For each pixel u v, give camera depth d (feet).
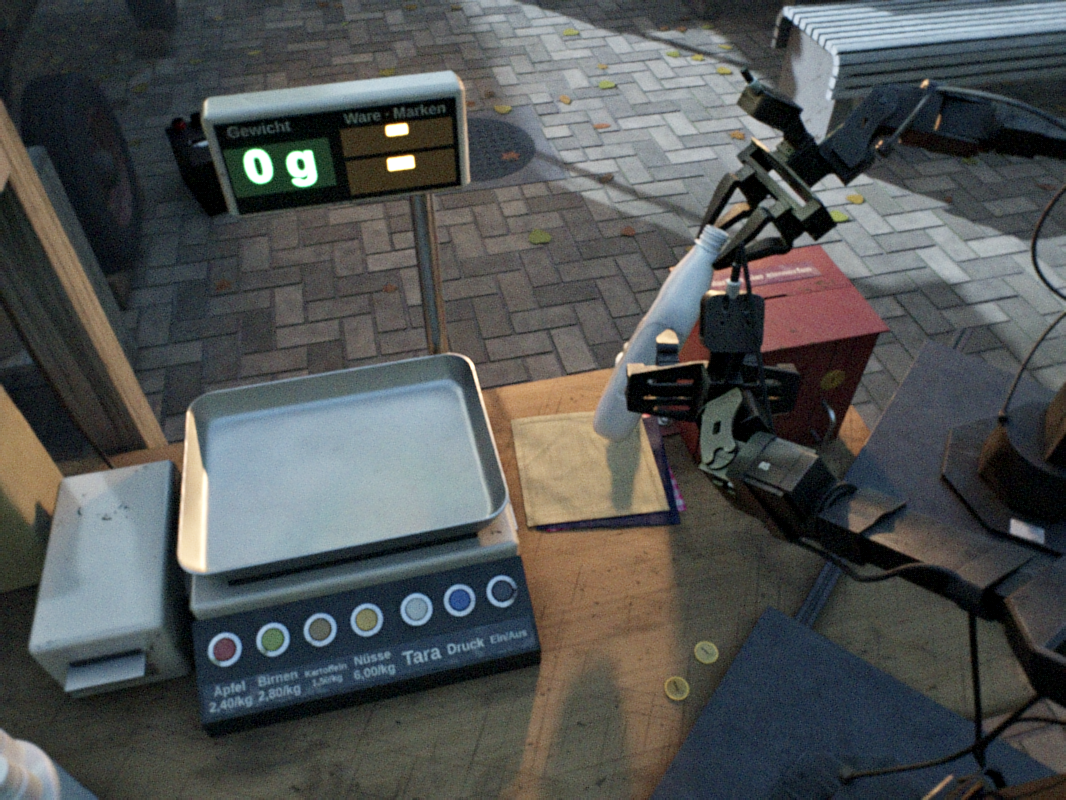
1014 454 3.033
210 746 2.609
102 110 8.545
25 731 2.637
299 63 12.650
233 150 2.412
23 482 2.807
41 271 2.828
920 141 2.528
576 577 3.047
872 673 2.689
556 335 8.209
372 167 2.561
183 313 8.469
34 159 6.321
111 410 3.345
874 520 1.663
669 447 3.490
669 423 3.561
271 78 12.283
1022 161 10.605
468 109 11.556
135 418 3.428
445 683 2.741
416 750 2.603
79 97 7.812
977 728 1.732
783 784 2.417
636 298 8.618
